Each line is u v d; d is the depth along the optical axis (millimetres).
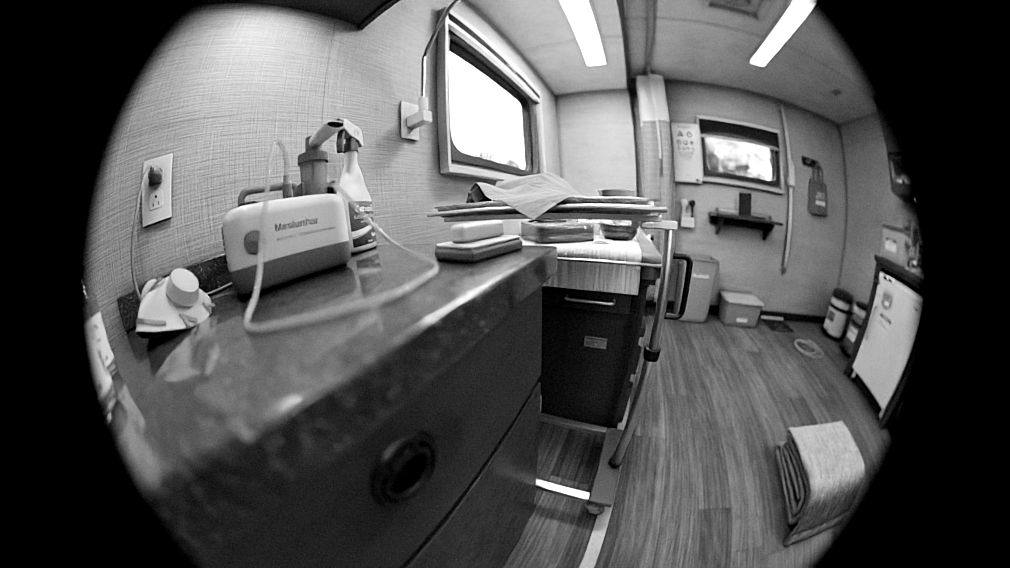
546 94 1660
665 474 651
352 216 401
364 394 92
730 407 845
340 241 283
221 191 231
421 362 124
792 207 1155
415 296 168
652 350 509
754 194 1374
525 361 310
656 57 1138
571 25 848
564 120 1923
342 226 284
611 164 1875
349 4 255
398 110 565
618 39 915
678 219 1818
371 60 434
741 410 796
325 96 368
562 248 786
